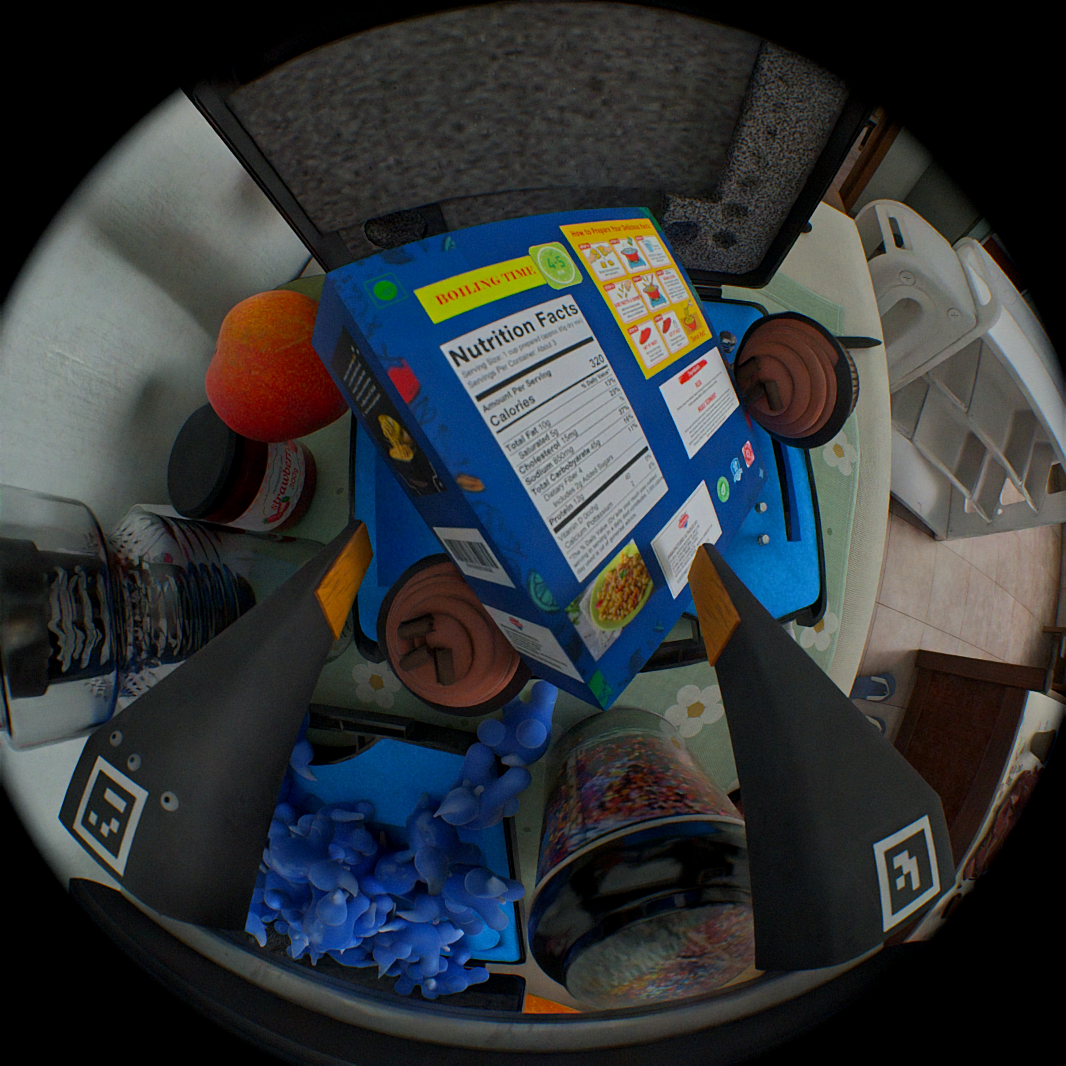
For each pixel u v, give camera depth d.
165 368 0.188
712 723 0.202
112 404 0.153
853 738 0.051
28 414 0.086
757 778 0.062
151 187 0.091
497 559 0.090
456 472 0.080
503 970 0.195
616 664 0.107
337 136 0.085
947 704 0.646
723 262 0.168
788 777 0.052
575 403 0.095
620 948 0.063
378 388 0.078
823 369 0.120
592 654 0.102
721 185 0.113
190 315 0.188
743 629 0.081
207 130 0.093
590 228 0.097
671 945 0.062
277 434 0.152
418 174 0.117
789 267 0.220
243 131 0.063
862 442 0.205
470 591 0.137
